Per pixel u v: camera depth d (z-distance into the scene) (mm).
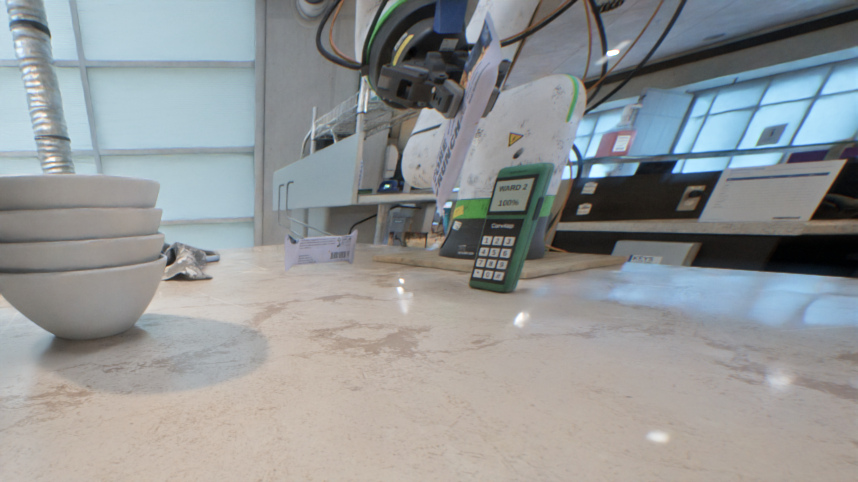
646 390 186
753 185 1449
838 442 141
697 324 280
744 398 175
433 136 647
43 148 2536
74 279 240
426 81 342
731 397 176
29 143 3028
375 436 156
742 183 1465
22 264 237
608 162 1877
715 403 172
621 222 1755
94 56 2840
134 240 253
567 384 195
